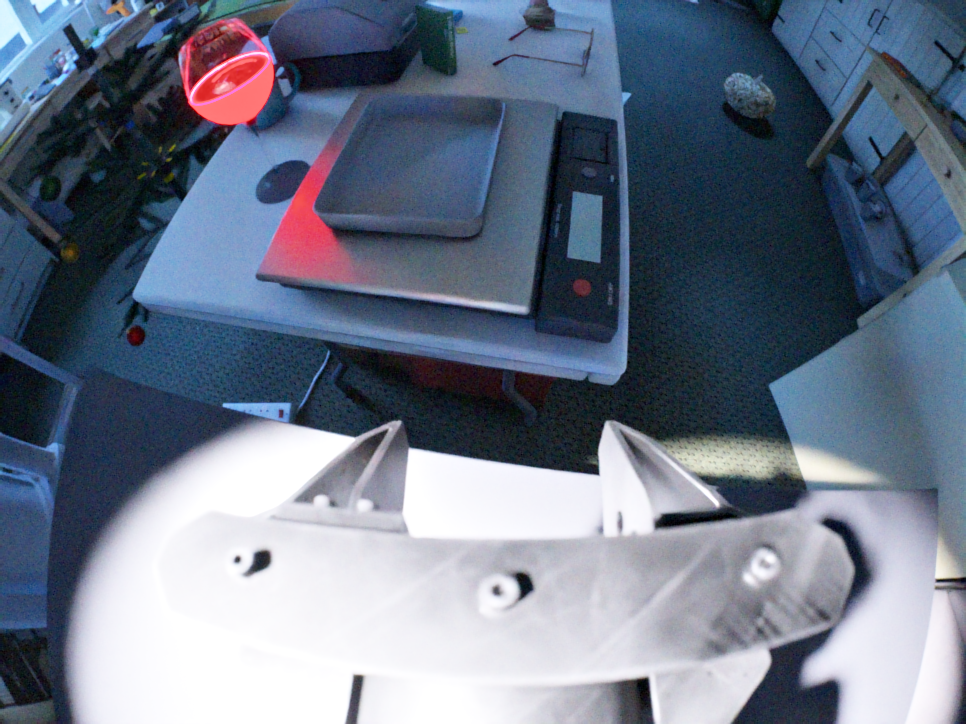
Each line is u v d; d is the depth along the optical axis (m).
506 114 0.420
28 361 0.696
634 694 0.055
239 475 0.284
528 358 0.365
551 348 0.362
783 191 1.451
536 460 1.050
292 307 0.379
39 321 1.232
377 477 0.097
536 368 0.384
